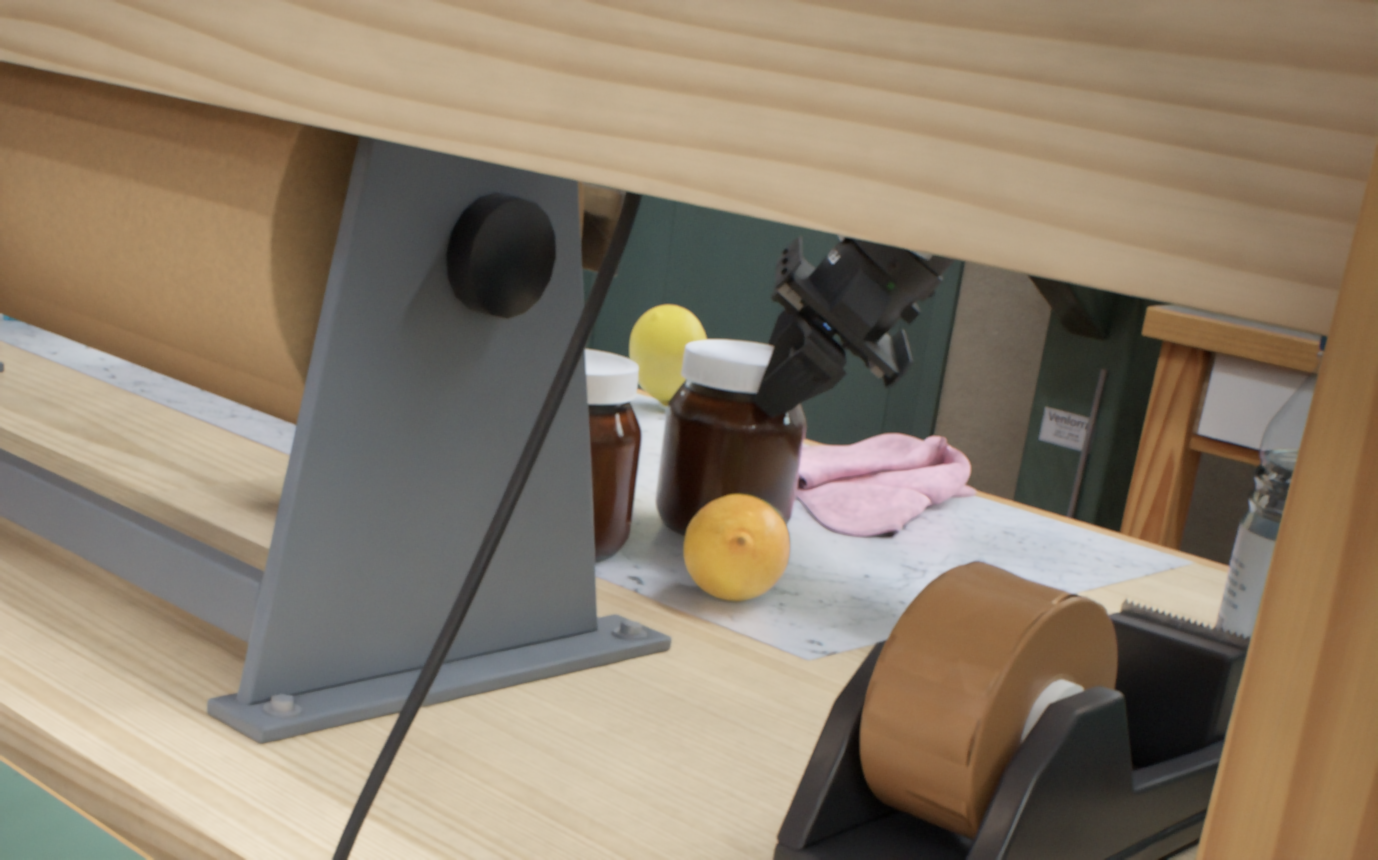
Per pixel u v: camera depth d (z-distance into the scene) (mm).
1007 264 514
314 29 702
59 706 876
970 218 520
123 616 994
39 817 769
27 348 1558
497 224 852
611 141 608
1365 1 436
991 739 717
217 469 1272
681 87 583
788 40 552
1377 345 405
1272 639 434
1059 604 722
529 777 848
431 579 922
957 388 3441
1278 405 2378
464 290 862
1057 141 497
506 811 813
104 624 981
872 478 1338
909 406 3747
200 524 1155
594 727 909
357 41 686
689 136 585
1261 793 443
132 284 938
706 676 987
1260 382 2389
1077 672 748
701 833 810
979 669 713
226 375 939
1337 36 441
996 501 1376
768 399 1164
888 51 528
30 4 837
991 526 1307
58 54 828
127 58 791
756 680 988
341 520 873
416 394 876
